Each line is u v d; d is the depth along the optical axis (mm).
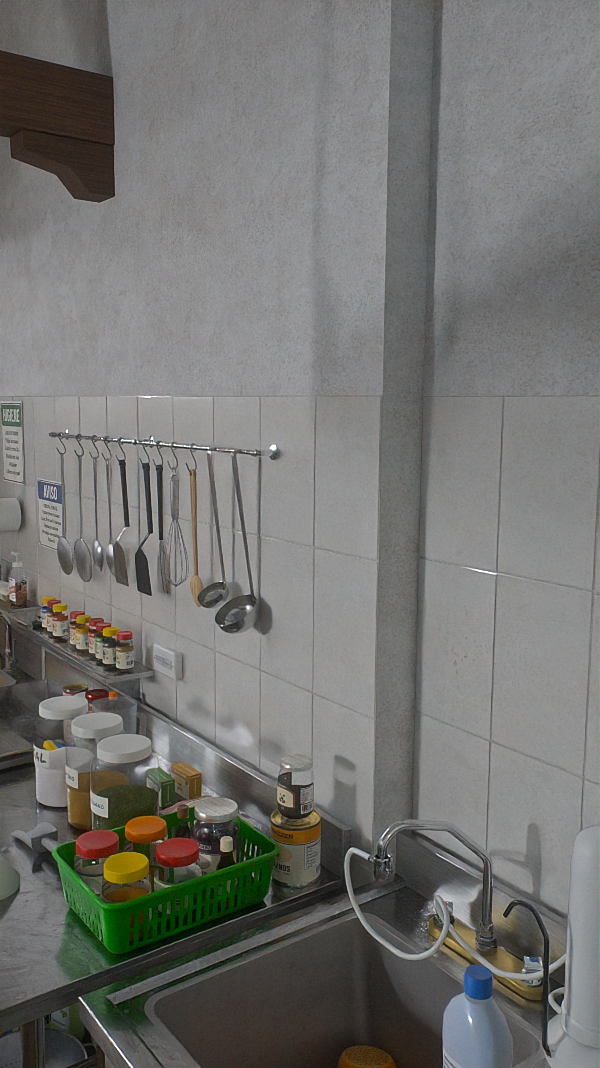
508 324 1552
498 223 1553
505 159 1532
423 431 1732
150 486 2451
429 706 1777
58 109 2371
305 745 1953
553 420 1487
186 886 1585
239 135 1985
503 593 1602
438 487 1711
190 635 2333
